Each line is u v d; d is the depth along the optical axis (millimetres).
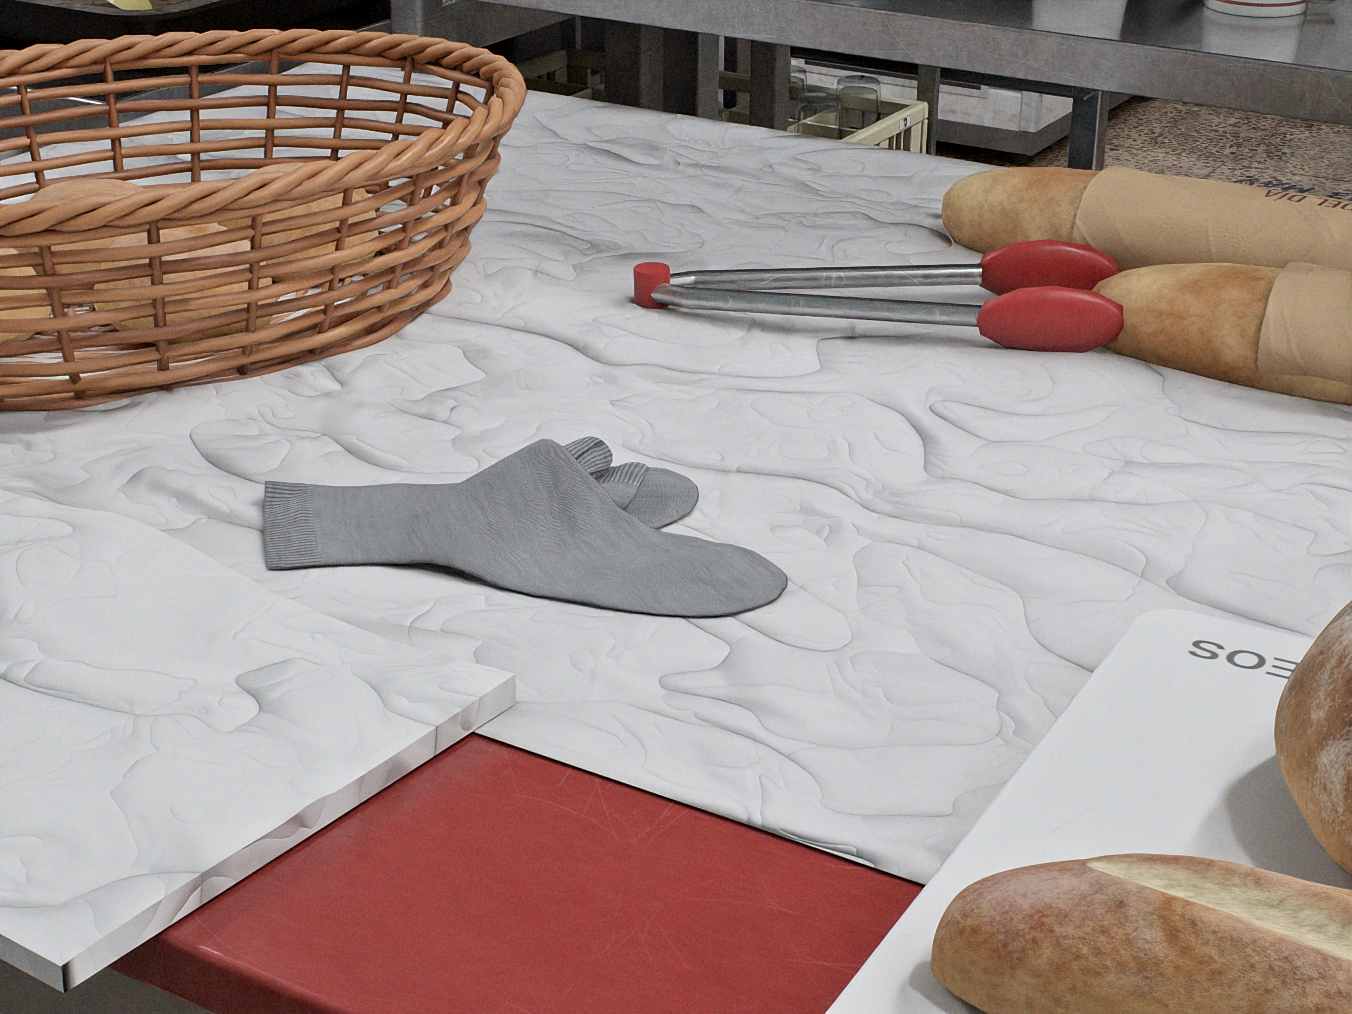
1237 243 1069
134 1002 635
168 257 985
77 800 653
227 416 938
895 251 1165
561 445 841
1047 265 1073
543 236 1177
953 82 4359
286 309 964
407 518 832
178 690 715
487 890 635
